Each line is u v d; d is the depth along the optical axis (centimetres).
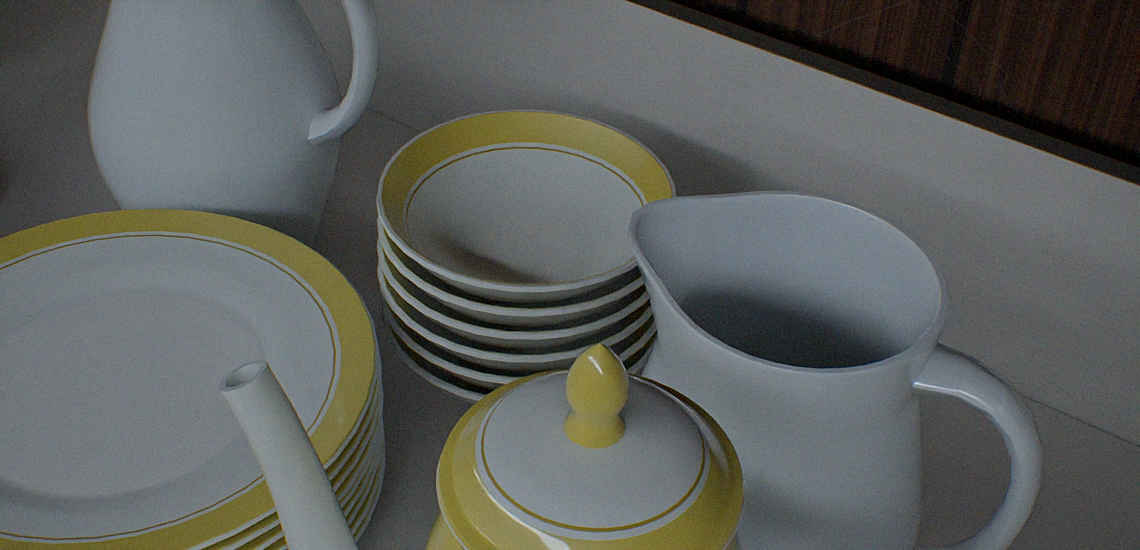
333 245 76.6
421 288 60.1
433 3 79.5
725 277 53.6
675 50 71.4
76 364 59.8
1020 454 47.5
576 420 36.7
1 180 80.1
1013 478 48.4
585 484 36.0
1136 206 61.3
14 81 87.9
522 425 37.5
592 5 73.0
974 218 66.2
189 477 54.9
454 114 82.9
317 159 70.1
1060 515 63.7
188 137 66.3
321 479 44.3
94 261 63.9
